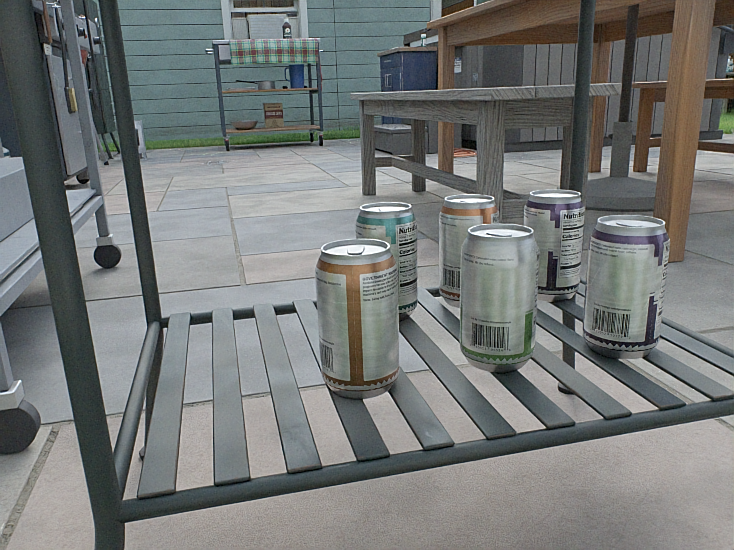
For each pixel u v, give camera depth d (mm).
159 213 2474
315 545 618
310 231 2042
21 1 292
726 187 2570
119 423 867
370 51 7137
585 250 1685
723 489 679
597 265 535
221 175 3613
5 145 2716
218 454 426
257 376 995
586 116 757
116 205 2702
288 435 446
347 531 636
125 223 2296
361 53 7119
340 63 7095
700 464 724
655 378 942
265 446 796
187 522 659
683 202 1492
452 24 2716
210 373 1013
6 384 770
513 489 692
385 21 7082
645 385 500
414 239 641
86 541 636
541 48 4098
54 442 825
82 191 1571
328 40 6993
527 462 741
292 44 5116
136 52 6569
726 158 3506
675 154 1452
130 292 1458
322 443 798
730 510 645
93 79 4544
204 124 6933
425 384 948
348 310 464
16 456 794
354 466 413
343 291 461
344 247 498
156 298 696
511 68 4104
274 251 1796
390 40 7155
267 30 6617
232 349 603
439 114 1751
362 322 467
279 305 736
